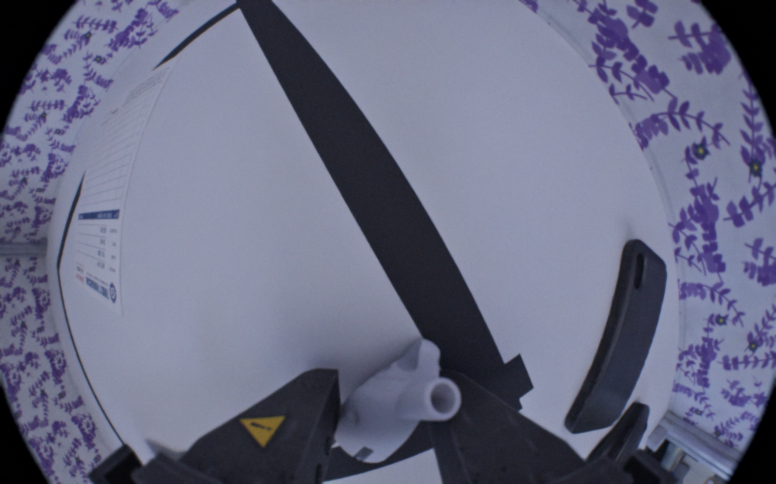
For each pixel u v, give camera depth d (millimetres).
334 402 83
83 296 113
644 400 112
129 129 108
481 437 51
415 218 110
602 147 108
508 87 108
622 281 104
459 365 111
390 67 109
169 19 104
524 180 109
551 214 110
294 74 108
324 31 108
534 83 108
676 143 65
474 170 110
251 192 110
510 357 111
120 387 115
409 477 113
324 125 109
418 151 110
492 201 110
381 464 113
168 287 112
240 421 51
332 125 109
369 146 109
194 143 110
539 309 111
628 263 101
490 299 111
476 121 109
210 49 108
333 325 111
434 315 111
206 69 108
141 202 111
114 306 111
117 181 109
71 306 115
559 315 111
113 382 115
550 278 110
